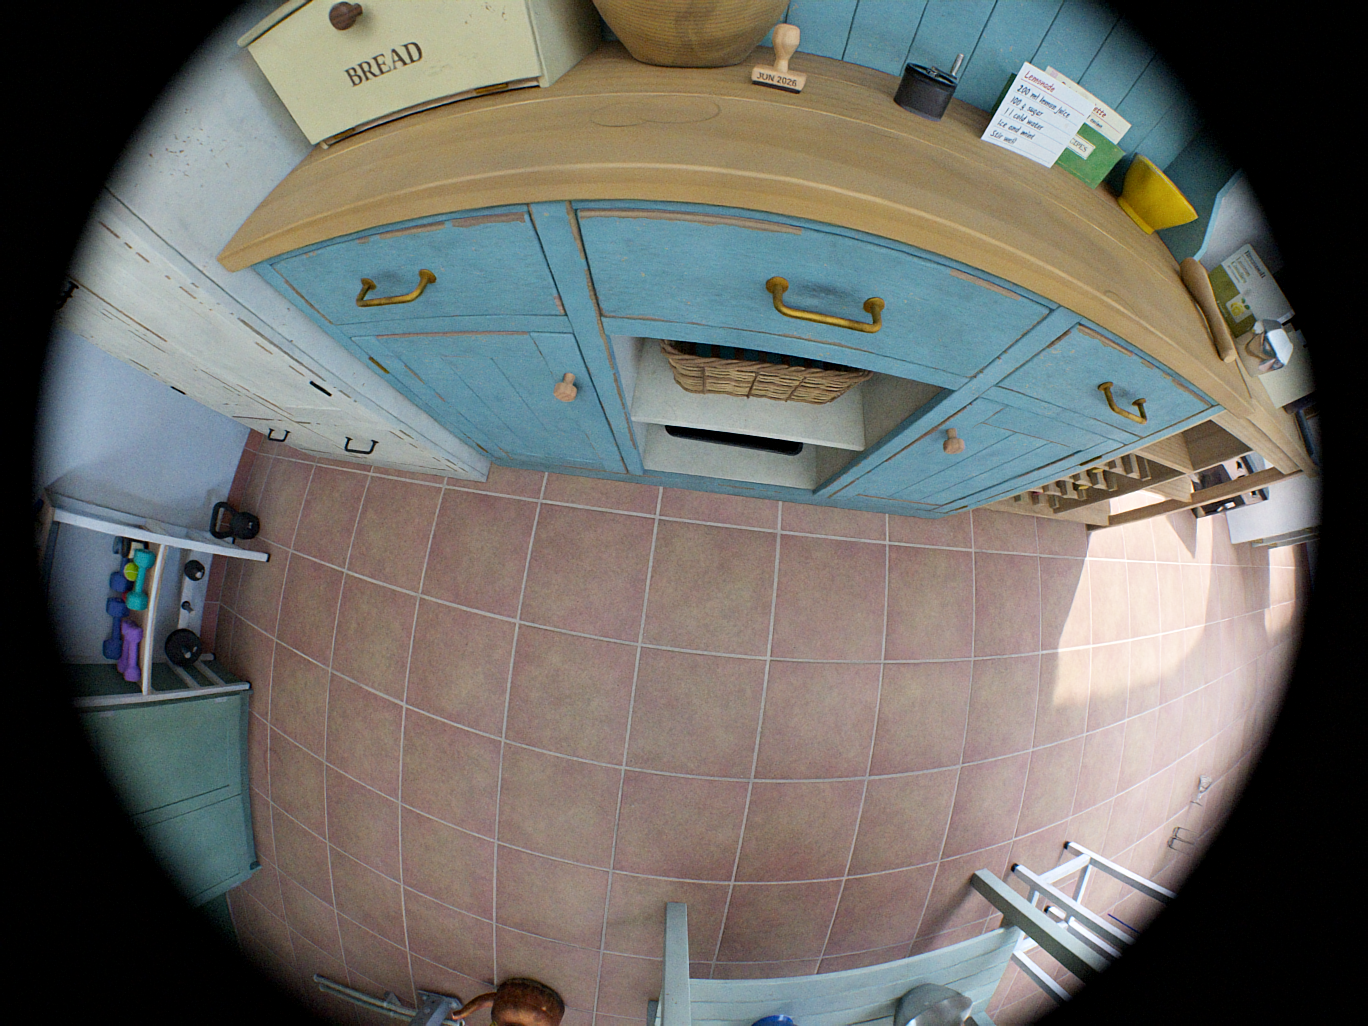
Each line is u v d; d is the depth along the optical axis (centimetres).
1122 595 89.9
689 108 22.3
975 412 42.5
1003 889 52.1
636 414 68.7
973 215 18.9
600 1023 48.9
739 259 28.1
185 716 48.5
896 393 56.4
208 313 24.9
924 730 82.1
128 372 45.9
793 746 82.7
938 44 24.2
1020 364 31.1
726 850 73.5
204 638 78.1
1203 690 69.6
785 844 73.5
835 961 57.5
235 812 53.8
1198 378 18.3
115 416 43.4
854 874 68.8
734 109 22.3
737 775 80.6
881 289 27.8
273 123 20.5
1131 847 52.3
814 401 69.3
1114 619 87.3
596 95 24.0
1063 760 73.3
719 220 24.6
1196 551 92.7
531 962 57.7
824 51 30.4
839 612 93.5
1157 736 68.3
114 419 43.2
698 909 67.0
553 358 46.5
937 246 20.4
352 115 22.8
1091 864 46.8
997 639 89.0
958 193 19.8
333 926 51.4
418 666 87.5
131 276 15.0
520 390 57.4
